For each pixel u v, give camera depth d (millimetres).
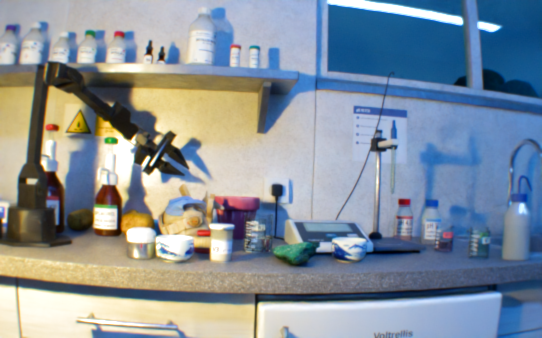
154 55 1440
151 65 1222
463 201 1561
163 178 1431
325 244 1031
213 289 780
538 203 1609
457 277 840
